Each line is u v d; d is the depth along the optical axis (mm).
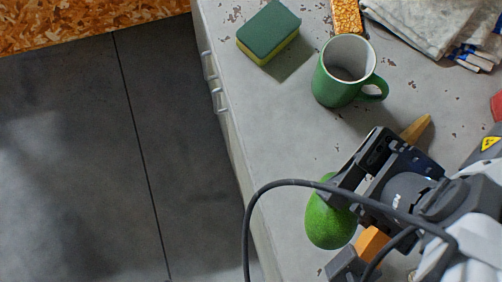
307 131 697
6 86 1710
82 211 1573
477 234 267
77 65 1732
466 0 719
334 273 464
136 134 1651
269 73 725
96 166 1618
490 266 253
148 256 1527
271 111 707
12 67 1732
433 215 323
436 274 225
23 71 1727
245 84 720
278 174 678
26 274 1517
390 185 456
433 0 720
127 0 1553
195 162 1618
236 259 1520
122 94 1696
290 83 720
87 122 1666
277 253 645
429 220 358
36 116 1675
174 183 1597
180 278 1506
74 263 1524
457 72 721
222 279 1503
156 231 1550
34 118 1673
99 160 1625
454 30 707
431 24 716
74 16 1537
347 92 642
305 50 736
